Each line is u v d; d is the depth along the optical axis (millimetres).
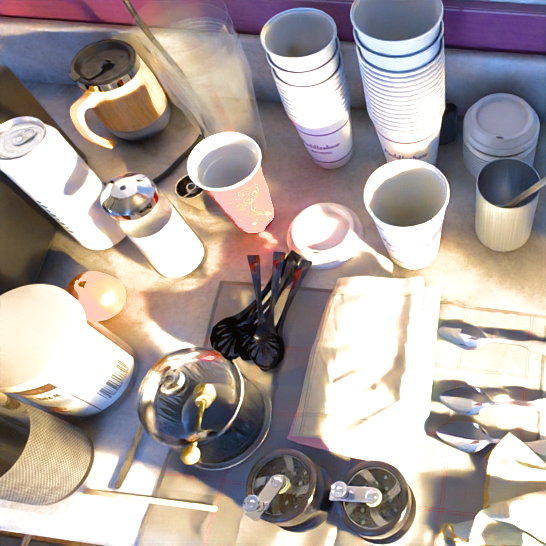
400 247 625
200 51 744
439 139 758
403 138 648
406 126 630
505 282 671
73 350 516
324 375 599
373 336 616
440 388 612
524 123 695
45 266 696
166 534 554
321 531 551
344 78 648
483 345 629
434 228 607
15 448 482
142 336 650
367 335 616
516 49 704
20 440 487
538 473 557
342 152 730
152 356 639
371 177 610
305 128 677
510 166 651
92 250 704
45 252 684
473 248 693
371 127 785
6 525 569
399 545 544
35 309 530
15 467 489
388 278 652
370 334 617
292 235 686
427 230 598
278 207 727
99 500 570
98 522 561
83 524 561
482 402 603
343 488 461
